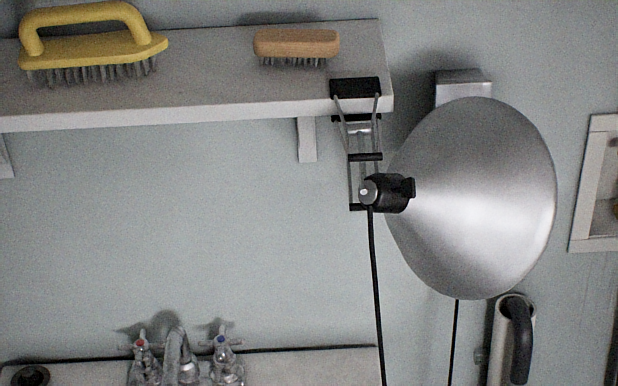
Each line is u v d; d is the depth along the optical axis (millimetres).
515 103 1190
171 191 1266
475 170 875
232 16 1102
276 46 1000
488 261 896
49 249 1326
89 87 1007
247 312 1418
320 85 988
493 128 902
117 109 968
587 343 1484
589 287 1404
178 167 1240
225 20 1105
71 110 971
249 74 1013
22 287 1372
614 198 1403
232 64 1032
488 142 891
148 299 1395
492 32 1125
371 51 1041
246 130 1206
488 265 899
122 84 1009
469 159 880
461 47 1137
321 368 1418
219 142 1216
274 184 1263
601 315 1443
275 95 976
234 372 1390
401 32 1121
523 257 892
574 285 1400
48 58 989
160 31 1103
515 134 896
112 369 1436
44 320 1417
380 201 849
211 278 1371
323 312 1423
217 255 1342
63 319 1417
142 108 968
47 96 996
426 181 873
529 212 878
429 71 1157
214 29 1101
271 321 1432
